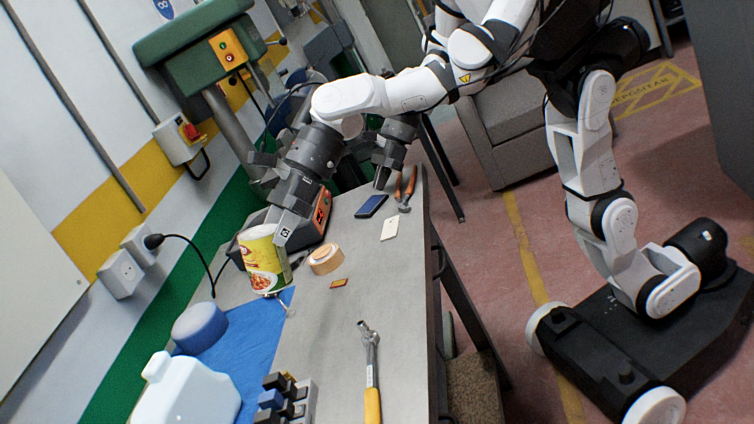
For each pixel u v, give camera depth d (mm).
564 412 1668
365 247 1274
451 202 2962
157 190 1527
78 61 1387
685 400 1482
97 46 1489
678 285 1478
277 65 2882
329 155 942
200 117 1769
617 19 1286
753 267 1748
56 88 1257
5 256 950
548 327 1734
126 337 1201
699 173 2330
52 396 950
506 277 2394
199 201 1712
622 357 1510
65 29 1376
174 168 1649
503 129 2799
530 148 2844
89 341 1094
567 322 1708
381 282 1116
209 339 1199
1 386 837
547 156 2864
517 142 2830
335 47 2787
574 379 1637
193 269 1548
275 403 821
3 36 1149
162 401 816
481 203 3041
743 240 1874
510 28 889
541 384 1809
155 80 1723
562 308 1772
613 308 1716
